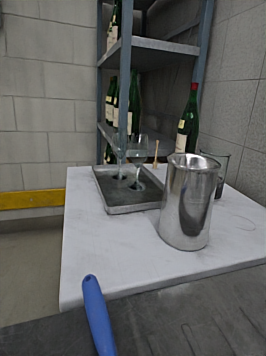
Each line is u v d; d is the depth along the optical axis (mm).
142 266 351
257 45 635
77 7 1411
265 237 453
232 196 637
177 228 385
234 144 740
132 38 744
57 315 237
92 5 1433
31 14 1348
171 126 1209
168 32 1207
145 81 1610
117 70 1618
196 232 381
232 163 752
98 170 751
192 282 293
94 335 204
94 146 1752
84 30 1466
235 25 717
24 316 1137
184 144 785
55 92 1534
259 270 323
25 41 1383
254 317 249
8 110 1479
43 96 1518
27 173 1656
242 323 243
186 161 444
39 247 1634
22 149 1588
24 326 223
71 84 1549
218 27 799
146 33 1554
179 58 928
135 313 245
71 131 1656
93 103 1640
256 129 649
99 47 1453
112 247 389
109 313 243
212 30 834
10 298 1227
